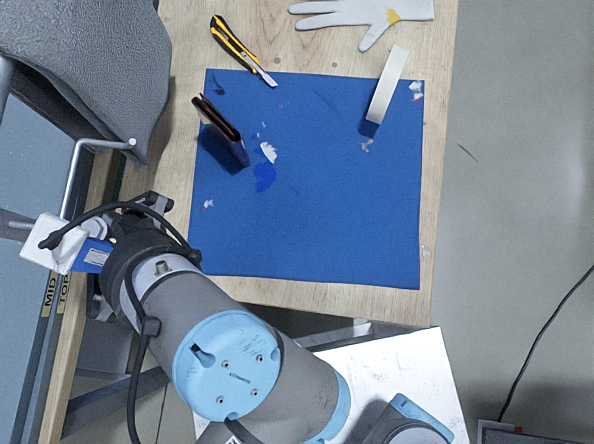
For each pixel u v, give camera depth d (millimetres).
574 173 1668
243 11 848
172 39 841
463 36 1765
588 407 1533
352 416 812
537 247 1625
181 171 798
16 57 413
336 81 821
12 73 424
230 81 824
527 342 1571
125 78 583
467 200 1657
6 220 442
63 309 815
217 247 774
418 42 832
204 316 301
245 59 820
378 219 778
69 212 805
